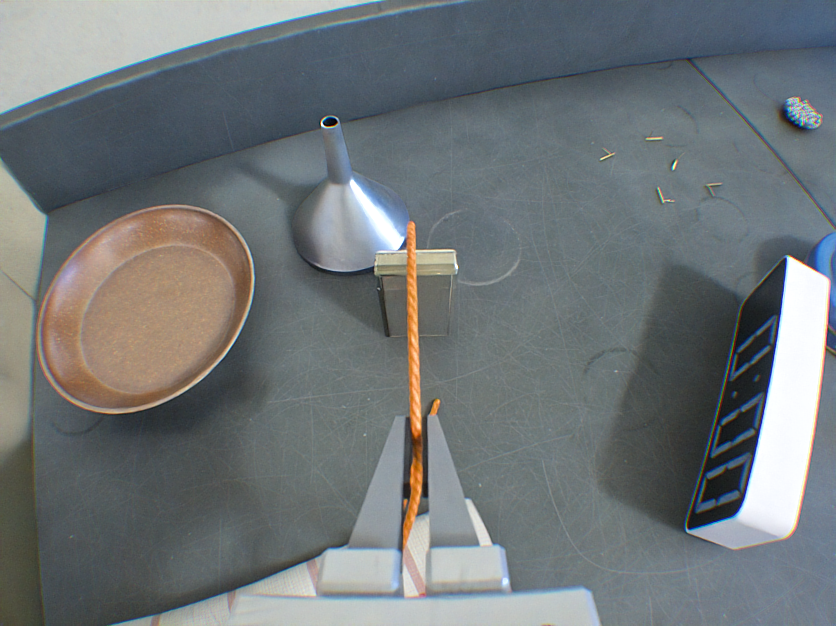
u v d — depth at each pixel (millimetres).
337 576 106
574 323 313
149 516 260
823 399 281
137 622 221
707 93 426
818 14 436
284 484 270
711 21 416
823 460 262
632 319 314
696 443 273
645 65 445
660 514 255
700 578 237
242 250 321
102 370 300
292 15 336
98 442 281
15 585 283
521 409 287
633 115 408
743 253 337
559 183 370
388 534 121
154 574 245
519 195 365
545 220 353
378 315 319
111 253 336
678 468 267
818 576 230
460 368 301
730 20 420
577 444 276
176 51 323
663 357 300
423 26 353
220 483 270
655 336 307
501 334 311
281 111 378
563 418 284
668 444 274
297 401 293
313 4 334
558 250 340
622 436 277
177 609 229
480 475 270
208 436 283
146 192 379
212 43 325
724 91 429
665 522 253
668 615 229
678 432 277
